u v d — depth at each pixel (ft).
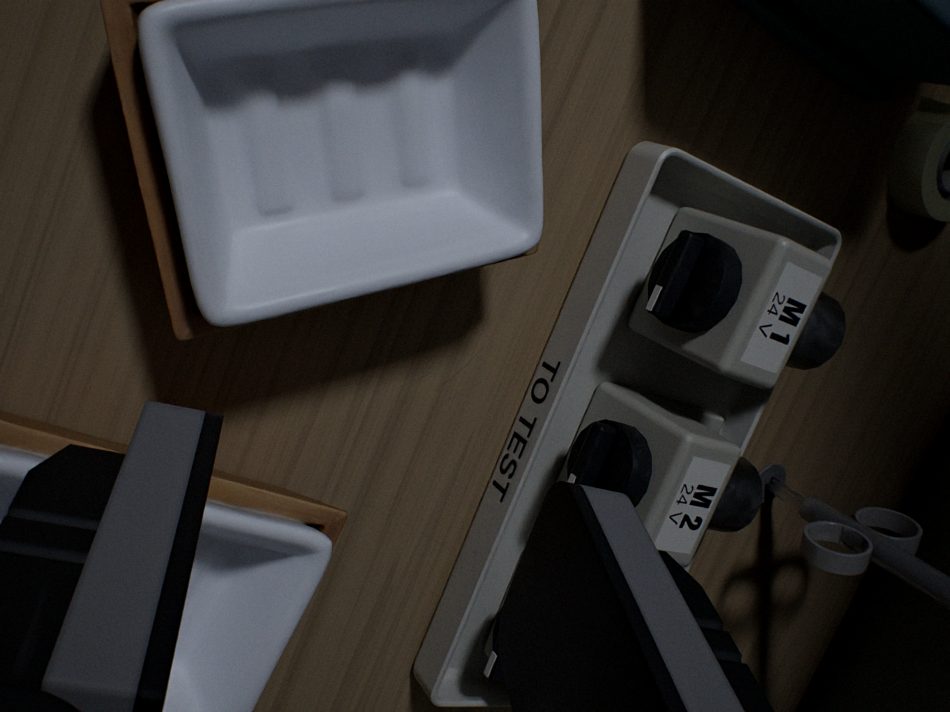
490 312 1.190
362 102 0.932
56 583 0.208
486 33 0.921
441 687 1.330
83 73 0.867
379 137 0.955
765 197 1.259
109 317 0.957
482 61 0.937
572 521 0.289
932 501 1.855
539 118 0.939
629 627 0.239
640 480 1.169
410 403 1.179
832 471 1.687
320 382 1.104
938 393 1.768
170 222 0.835
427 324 1.149
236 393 1.056
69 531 0.225
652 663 0.228
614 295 1.267
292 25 0.815
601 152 1.188
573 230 1.210
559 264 1.218
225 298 0.849
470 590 1.261
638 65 1.169
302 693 1.259
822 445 1.645
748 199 1.314
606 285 1.177
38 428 0.853
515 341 1.227
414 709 1.375
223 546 1.032
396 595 1.280
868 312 1.575
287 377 1.080
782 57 1.282
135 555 0.205
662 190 1.243
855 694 1.888
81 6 0.846
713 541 1.589
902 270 1.580
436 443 1.222
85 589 0.191
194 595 1.036
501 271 1.176
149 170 0.811
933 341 1.699
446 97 0.973
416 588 1.294
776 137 1.329
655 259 1.280
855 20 1.140
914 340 1.669
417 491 1.234
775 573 1.712
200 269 0.821
